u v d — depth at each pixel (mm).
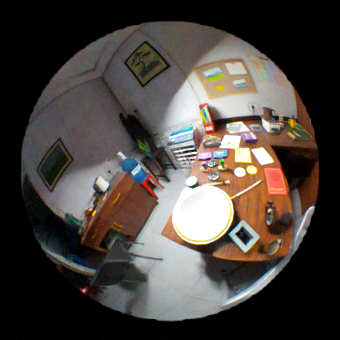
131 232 1008
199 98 762
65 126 507
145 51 310
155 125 1359
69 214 518
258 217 172
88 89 593
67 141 599
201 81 569
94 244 533
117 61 411
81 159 832
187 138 894
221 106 710
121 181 966
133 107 1196
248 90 363
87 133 864
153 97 957
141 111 1226
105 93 912
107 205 808
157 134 1496
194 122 1039
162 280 445
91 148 954
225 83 461
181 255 680
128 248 970
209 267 435
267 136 346
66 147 600
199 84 617
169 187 1644
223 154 477
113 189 882
